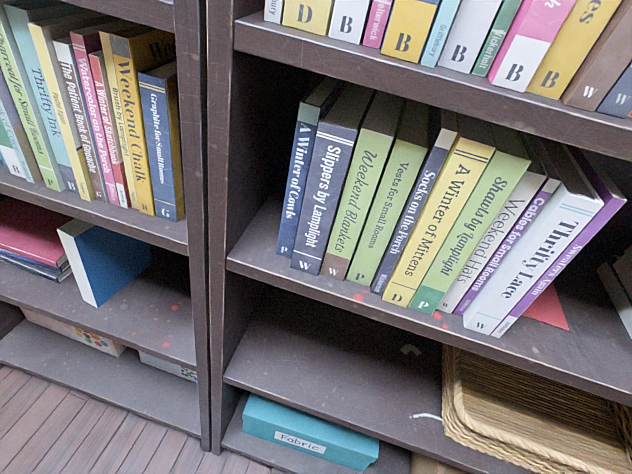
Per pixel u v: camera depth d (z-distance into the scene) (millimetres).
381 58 266
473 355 757
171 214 465
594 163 340
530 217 339
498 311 399
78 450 870
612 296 515
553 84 264
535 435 654
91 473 842
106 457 869
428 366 728
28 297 683
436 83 264
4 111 415
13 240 701
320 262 430
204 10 282
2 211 751
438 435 629
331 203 375
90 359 943
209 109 324
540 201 328
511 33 255
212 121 331
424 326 425
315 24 281
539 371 419
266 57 285
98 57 353
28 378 968
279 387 642
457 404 584
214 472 885
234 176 384
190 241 440
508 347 418
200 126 338
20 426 886
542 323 457
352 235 400
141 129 393
